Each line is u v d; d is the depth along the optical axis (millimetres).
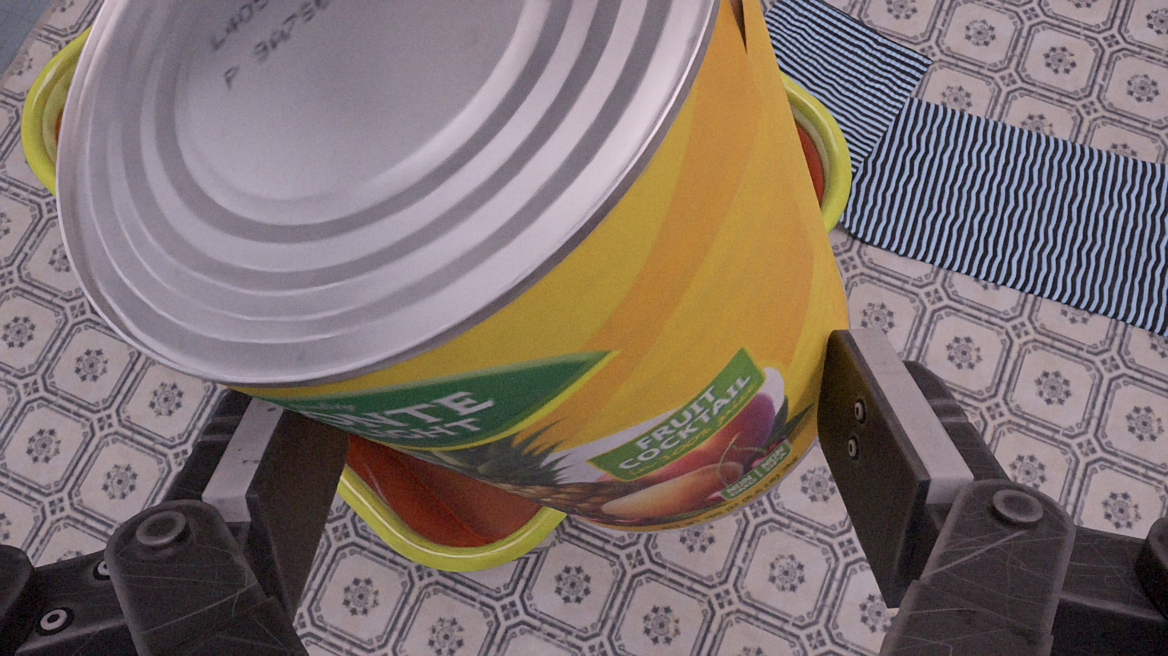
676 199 74
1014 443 383
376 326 71
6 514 388
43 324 411
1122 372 390
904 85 429
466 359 73
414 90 79
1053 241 405
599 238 69
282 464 110
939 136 422
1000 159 417
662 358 91
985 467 109
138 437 395
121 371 404
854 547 373
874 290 404
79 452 394
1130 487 377
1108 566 95
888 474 111
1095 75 431
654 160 69
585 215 66
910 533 106
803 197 110
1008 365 393
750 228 91
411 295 71
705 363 99
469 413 85
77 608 92
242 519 103
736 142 81
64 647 90
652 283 80
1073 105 426
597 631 367
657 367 92
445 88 77
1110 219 408
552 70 74
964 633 75
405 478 350
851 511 126
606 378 88
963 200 412
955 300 402
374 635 369
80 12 458
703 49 69
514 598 372
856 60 434
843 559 372
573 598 371
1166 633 89
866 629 364
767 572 372
